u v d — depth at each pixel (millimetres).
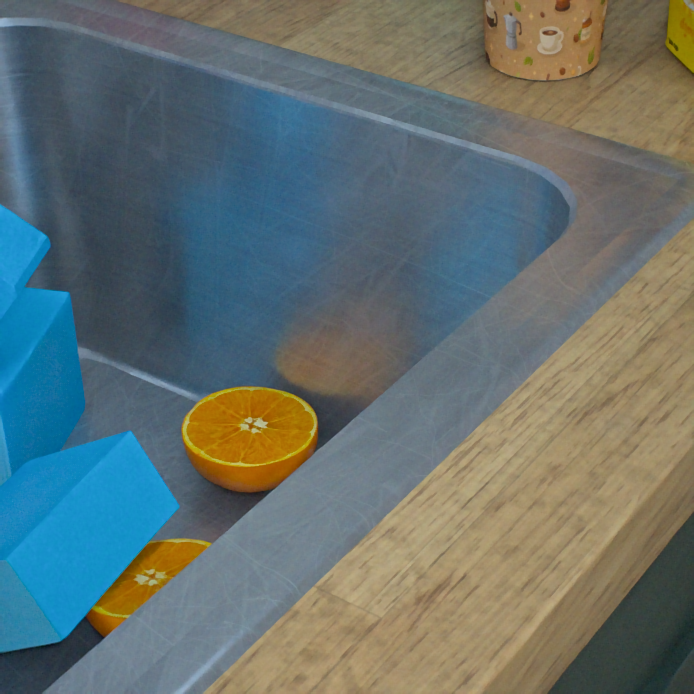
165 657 491
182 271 906
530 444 575
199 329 918
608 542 533
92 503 757
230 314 898
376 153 788
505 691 497
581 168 733
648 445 573
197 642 494
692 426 582
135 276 931
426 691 481
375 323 837
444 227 784
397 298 821
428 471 563
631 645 693
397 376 844
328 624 505
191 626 502
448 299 802
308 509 546
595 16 800
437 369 610
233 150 843
